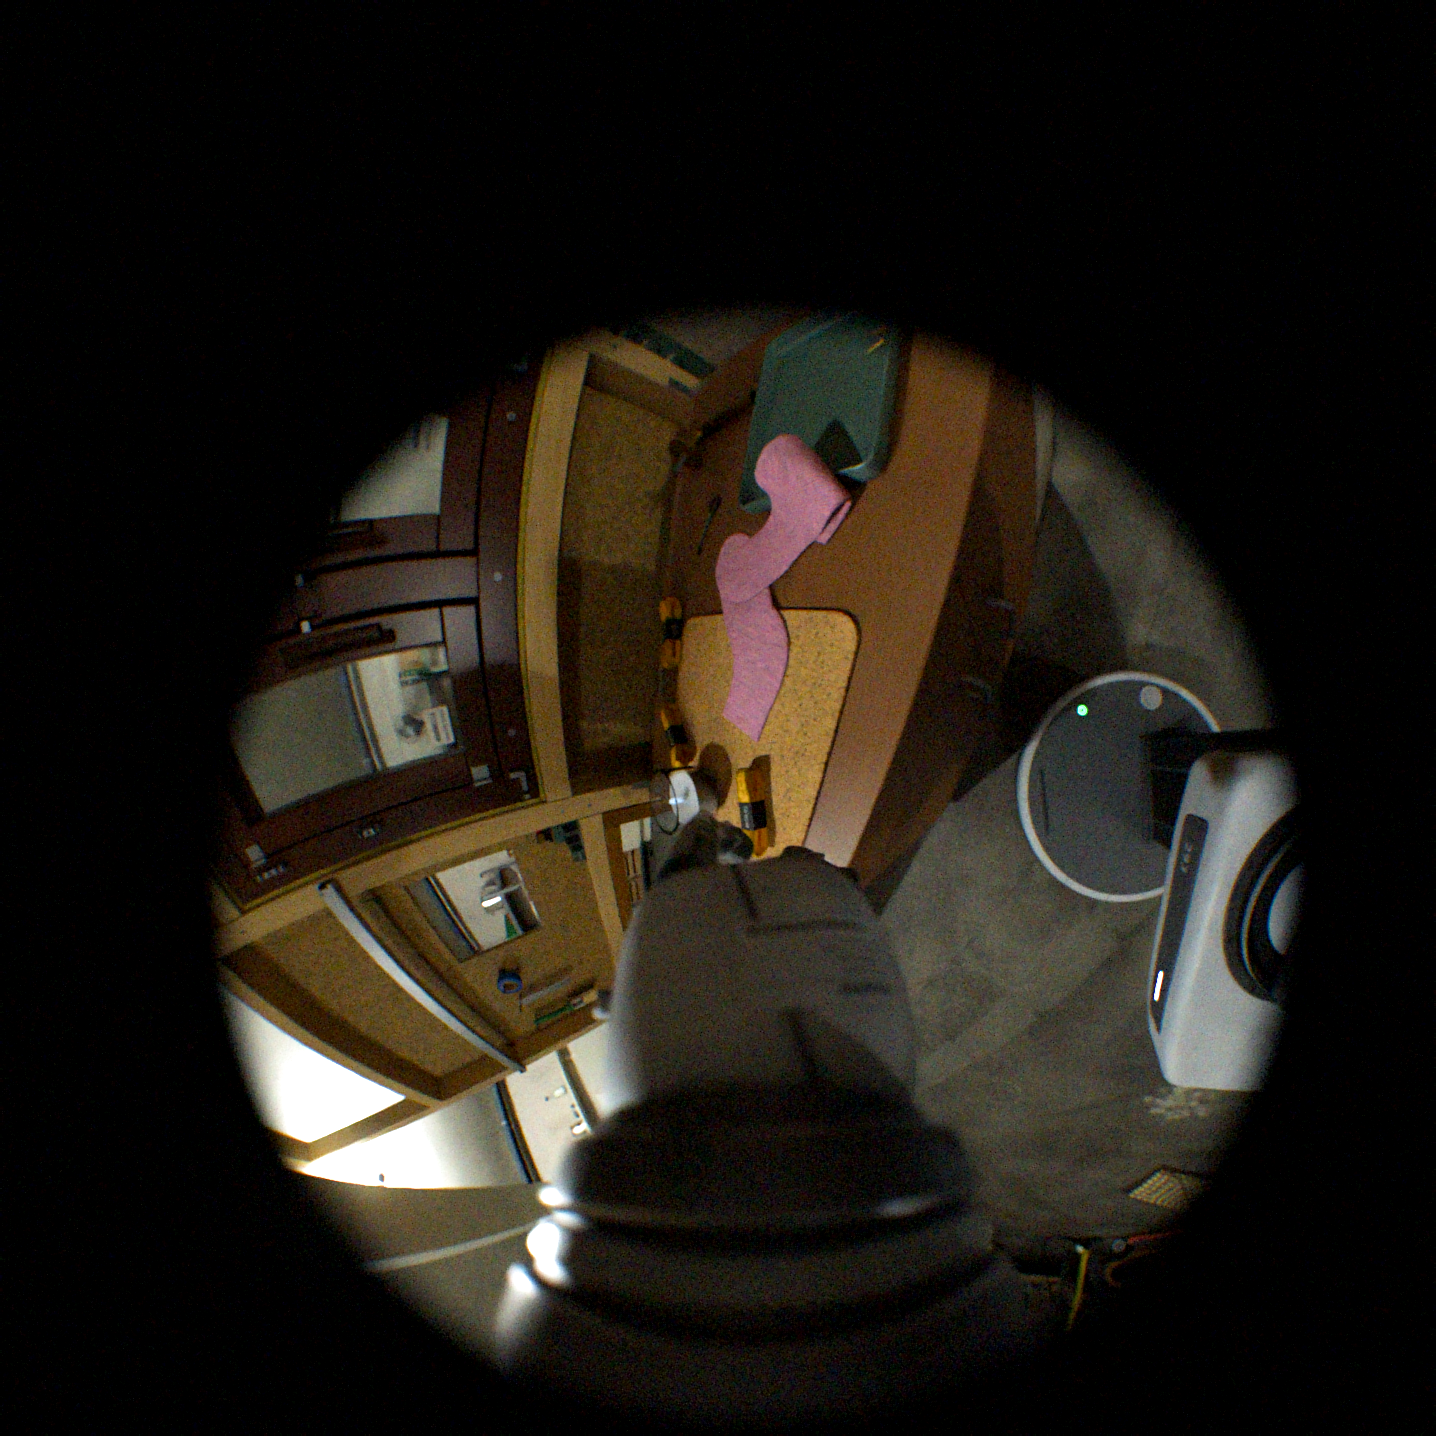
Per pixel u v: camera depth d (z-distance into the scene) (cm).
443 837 28.2
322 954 18.2
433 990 39.1
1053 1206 61.1
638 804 52.3
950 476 7.4
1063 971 63.7
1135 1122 38.0
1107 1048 51.2
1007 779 66.5
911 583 13.0
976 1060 95.5
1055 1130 66.0
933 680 17.8
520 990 58.4
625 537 27.1
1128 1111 41.3
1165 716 20.8
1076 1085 60.1
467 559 14.0
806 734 23.5
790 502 13.6
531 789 36.1
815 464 9.8
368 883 20.8
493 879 217.5
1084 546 24.1
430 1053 41.8
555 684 30.5
